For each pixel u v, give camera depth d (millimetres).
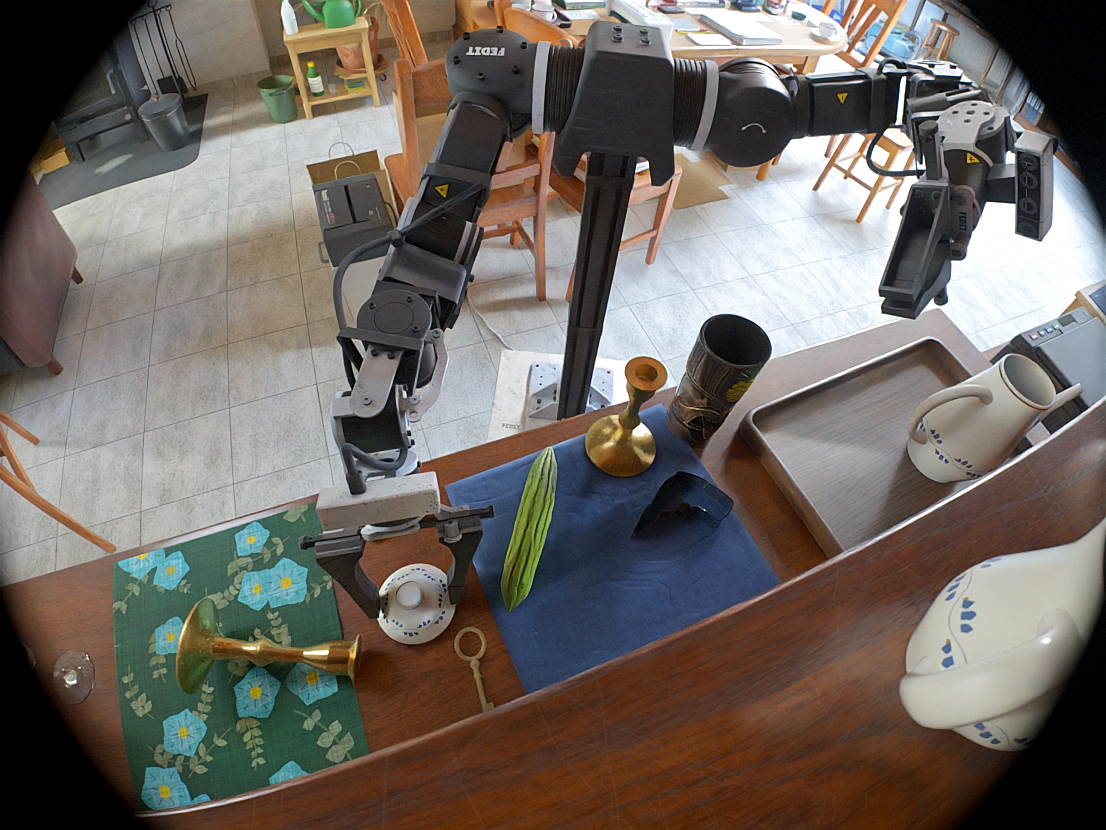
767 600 188
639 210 2386
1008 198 345
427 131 1401
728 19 1890
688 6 2029
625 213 678
